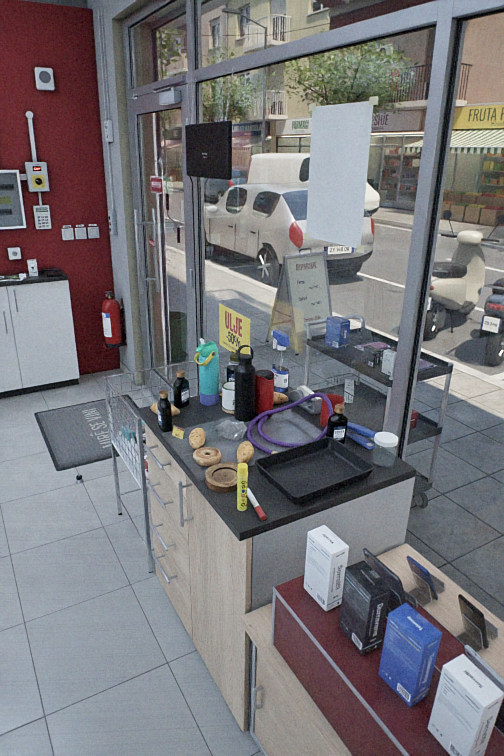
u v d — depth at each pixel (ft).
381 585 3.499
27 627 6.957
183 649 6.698
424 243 5.098
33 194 12.690
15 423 12.206
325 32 5.717
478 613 4.128
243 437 5.839
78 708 5.938
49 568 7.971
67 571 7.923
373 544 5.390
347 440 5.818
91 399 13.452
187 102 9.000
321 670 3.762
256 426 6.078
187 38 8.577
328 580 3.875
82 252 13.739
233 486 4.895
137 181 11.949
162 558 7.044
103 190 13.458
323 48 5.802
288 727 4.582
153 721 5.820
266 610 4.773
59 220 13.189
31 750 5.488
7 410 12.810
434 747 3.052
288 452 5.368
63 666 6.432
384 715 3.236
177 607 6.833
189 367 11.164
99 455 10.949
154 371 13.519
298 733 4.420
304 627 3.865
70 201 13.160
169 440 5.755
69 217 13.281
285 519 4.593
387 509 5.296
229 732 5.718
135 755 5.471
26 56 11.627
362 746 3.449
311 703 3.949
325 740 3.693
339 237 6.282
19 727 5.716
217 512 4.739
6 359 12.944
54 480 10.121
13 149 12.148
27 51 11.603
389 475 5.191
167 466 6.063
